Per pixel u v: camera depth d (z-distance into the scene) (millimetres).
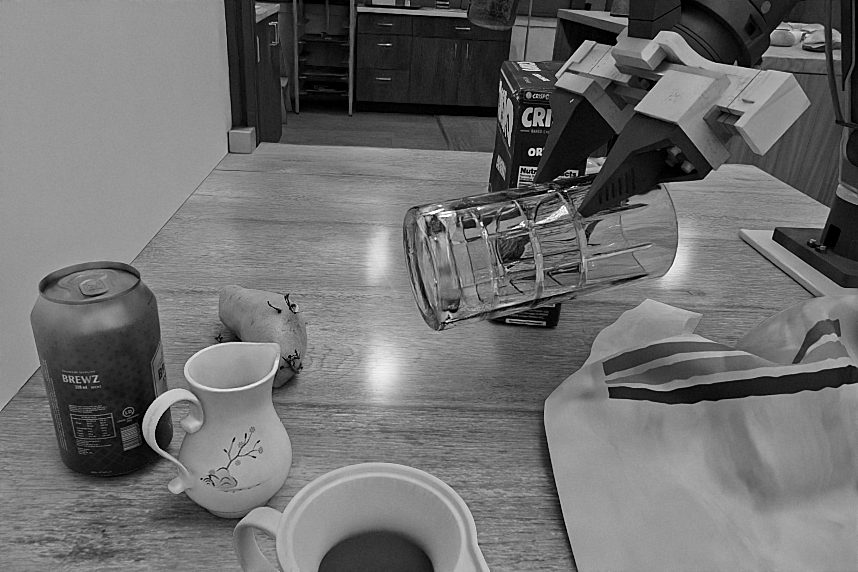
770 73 313
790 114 312
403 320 604
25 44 469
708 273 742
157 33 733
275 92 3778
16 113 461
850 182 753
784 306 676
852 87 704
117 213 641
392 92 5280
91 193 583
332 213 849
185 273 666
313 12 5409
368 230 802
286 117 4839
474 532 251
